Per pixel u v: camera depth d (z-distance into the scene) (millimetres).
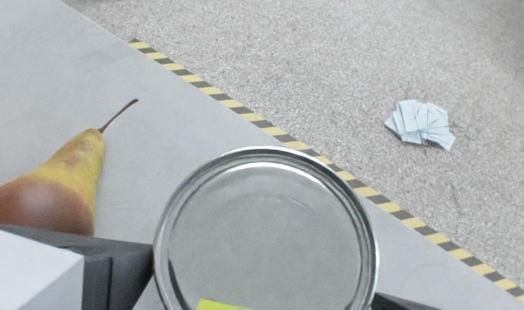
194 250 113
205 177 125
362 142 1292
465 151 1323
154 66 283
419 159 1283
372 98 1395
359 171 1235
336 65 1458
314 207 124
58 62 277
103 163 240
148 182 237
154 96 270
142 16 1492
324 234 120
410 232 238
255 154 131
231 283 110
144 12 1505
